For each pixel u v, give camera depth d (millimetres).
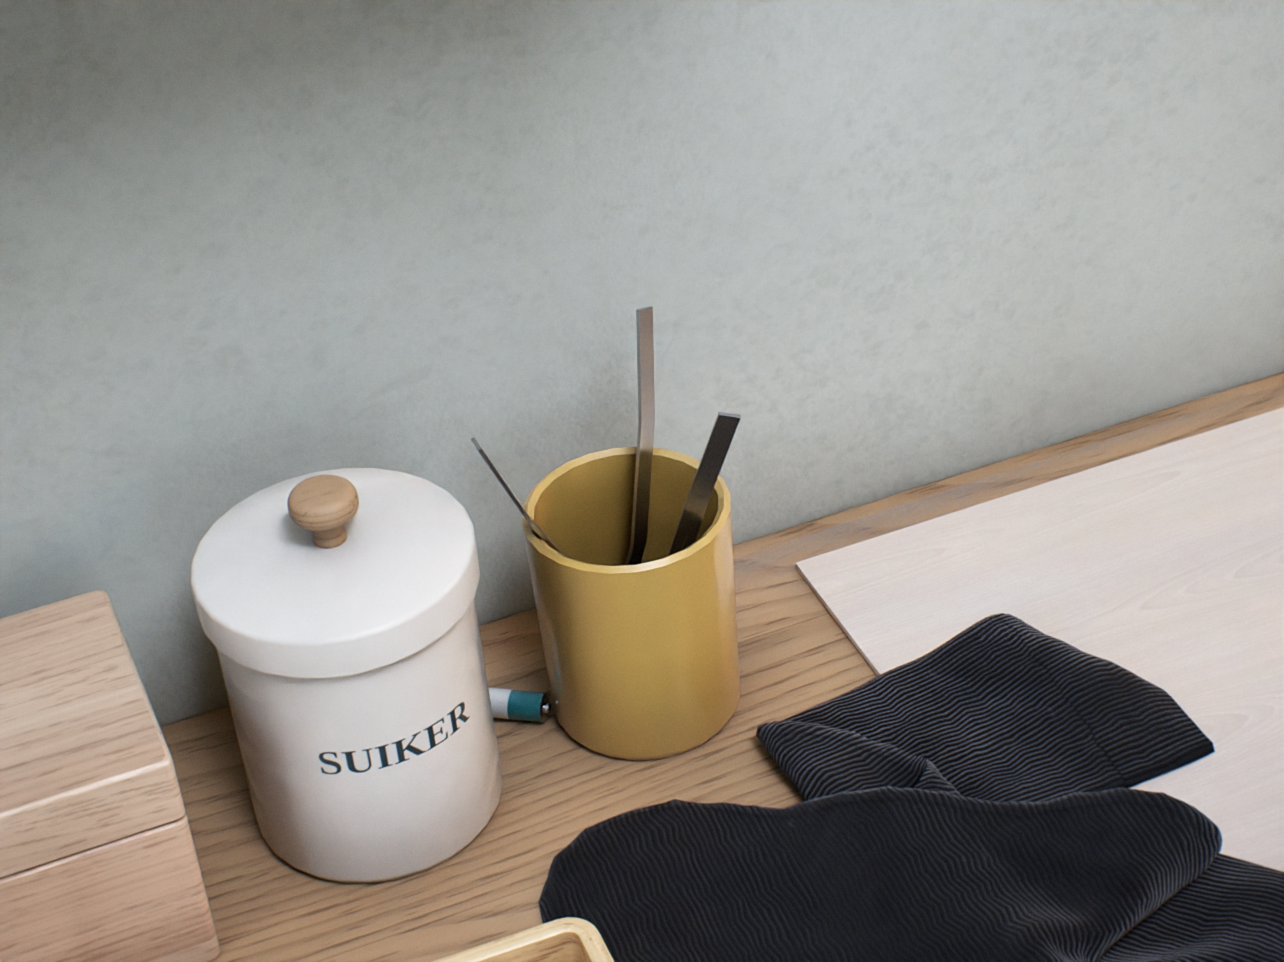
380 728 832
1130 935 817
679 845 869
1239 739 888
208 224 850
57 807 793
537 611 901
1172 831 823
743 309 949
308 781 845
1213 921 818
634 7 866
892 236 956
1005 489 1014
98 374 864
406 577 820
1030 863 829
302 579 821
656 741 900
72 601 867
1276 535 973
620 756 906
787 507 1007
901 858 835
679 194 912
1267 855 844
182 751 932
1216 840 828
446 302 899
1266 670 914
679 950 831
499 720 931
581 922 808
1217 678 913
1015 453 1036
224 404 888
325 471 874
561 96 874
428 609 814
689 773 901
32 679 837
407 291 891
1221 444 1020
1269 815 858
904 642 942
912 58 918
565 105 876
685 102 893
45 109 808
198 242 852
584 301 921
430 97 855
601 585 859
